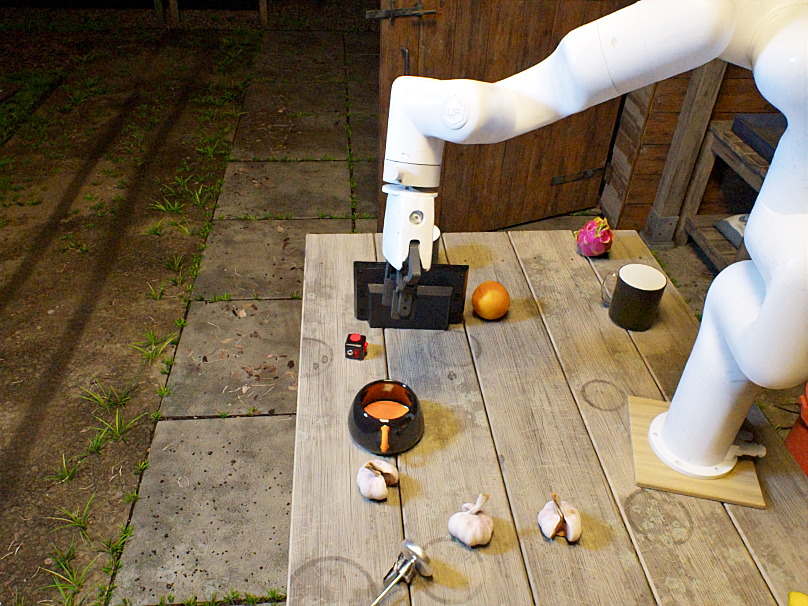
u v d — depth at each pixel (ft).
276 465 6.292
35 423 6.636
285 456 6.381
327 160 11.575
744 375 2.796
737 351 2.530
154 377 7.182
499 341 3.905
